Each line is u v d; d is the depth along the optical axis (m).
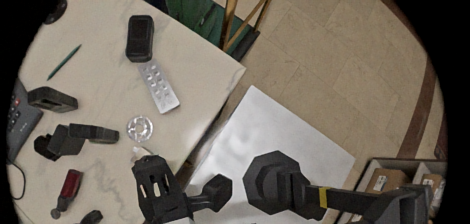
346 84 1.415
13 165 0.448
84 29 0.484
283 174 0.517
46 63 0.468
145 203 0.275
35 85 0.463
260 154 0.642
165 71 0.510
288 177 0.505
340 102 1.403
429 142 1.523
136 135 0.493
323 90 1.388
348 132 1.405
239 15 1.326
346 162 0.681
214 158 0.623
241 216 0.629
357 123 1.418
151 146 0.501
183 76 0.515
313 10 1.402
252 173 0.628
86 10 0.485
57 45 0.473
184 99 0.514
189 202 0.275
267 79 1.338
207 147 1.275
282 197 0.533
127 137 0.494
